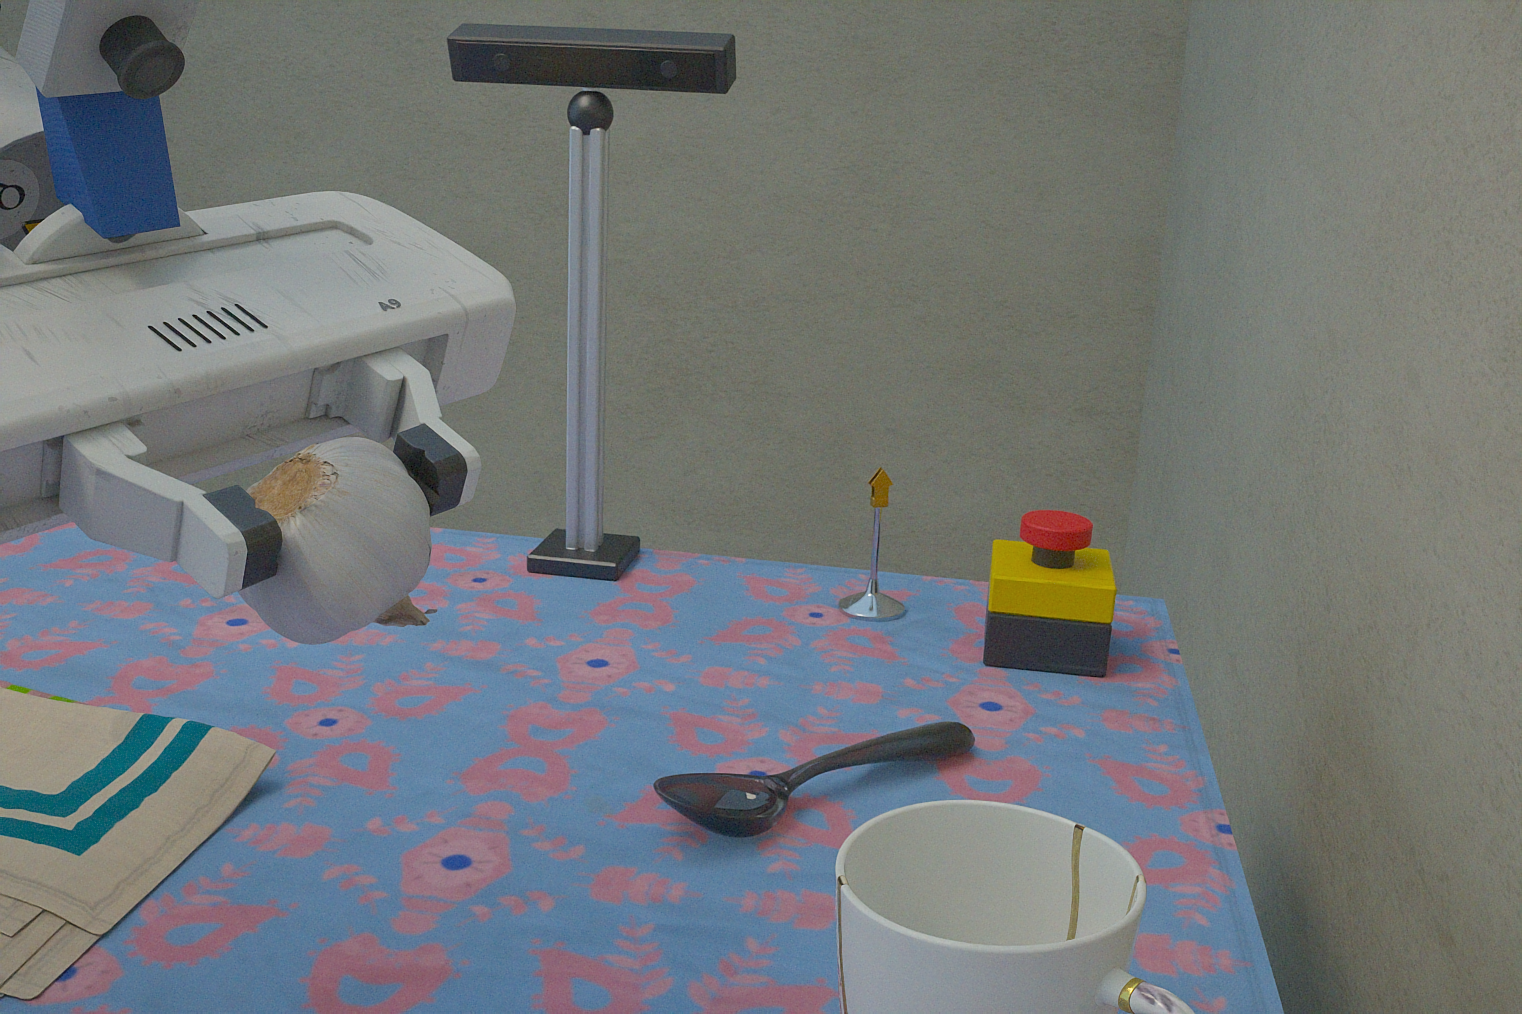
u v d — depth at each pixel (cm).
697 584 90.7
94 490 31.7
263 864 57.0
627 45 82.2
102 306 34.9
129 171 36.0
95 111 35.2
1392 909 72.8
